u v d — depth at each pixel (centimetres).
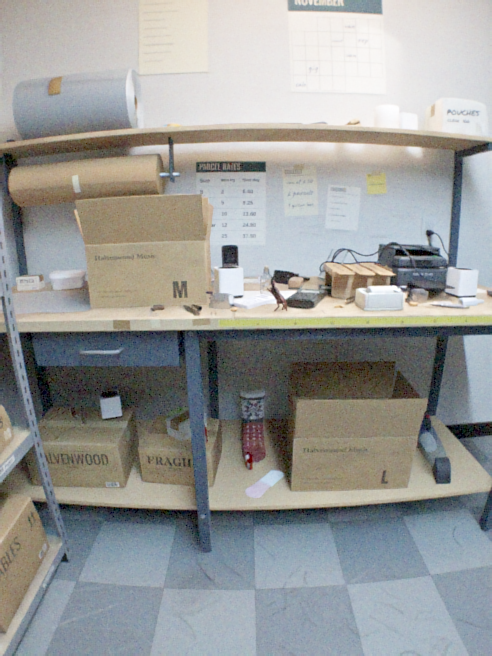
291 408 136.1
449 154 154.8
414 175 158.0
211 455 135.9
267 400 188.4
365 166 157.5
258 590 113.4
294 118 152.6
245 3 139.0
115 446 132.0
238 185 160.7
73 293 139.1
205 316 101.8
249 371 184.2
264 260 169.6
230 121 153.4
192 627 100.3
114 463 133.3
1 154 139.3
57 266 171.2
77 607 105.0
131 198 101.2
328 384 155.7
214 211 163.8
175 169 159.2
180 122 153.6
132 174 135.1
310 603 107.5
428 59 143.4
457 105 125.4
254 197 162.0
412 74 145.6
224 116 152.8
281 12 139.9
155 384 186.8
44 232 166.8
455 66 143.7
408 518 140.8
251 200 162.3
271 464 151.0
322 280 154.2
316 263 169.7
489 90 145.9
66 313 108.7
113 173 135.1
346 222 164.1
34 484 135.0
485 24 137.7
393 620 98.5
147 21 141.1
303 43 143.3
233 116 152.8
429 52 142.5
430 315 100.1
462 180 157.8
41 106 124.7
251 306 109.5
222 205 163.1
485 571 110.6
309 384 156.2
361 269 124.1
